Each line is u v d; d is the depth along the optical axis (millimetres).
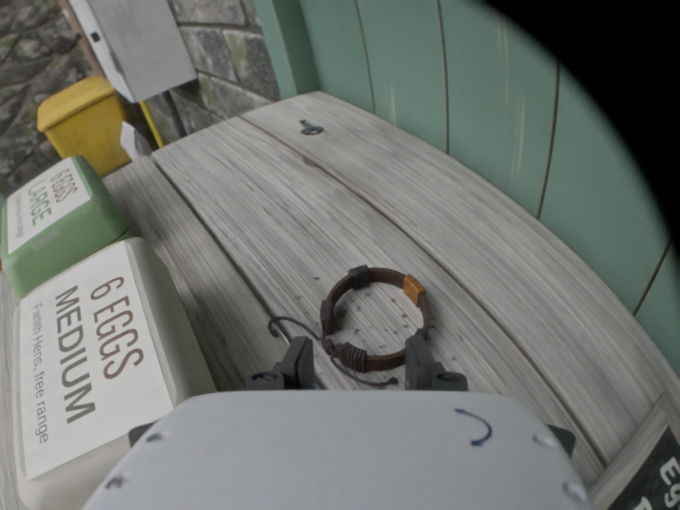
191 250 323
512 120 213
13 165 2649
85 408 181
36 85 2225
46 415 186
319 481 64
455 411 84
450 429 75
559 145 184
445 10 181
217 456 77
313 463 69
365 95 370
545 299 220
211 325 279
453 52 214
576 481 54
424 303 227
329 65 384
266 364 253
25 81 2154
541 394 194
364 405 92
